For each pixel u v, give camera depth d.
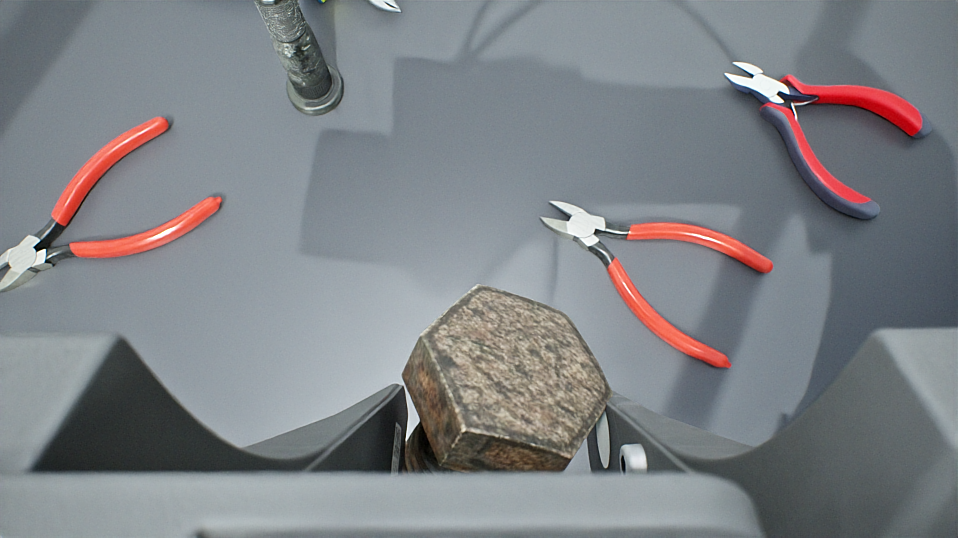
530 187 0.396
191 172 0.396
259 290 0.379
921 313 0.380
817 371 0.371
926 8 0.430
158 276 0.380
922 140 0.407
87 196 0.392
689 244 0.388
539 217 0.392
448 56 0.417
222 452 0.062
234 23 0.422
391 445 0.138
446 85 0.412
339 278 0.381
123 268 0.381
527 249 0.387
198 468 0.057
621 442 0.118
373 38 0.420
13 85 0.409
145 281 0.379
